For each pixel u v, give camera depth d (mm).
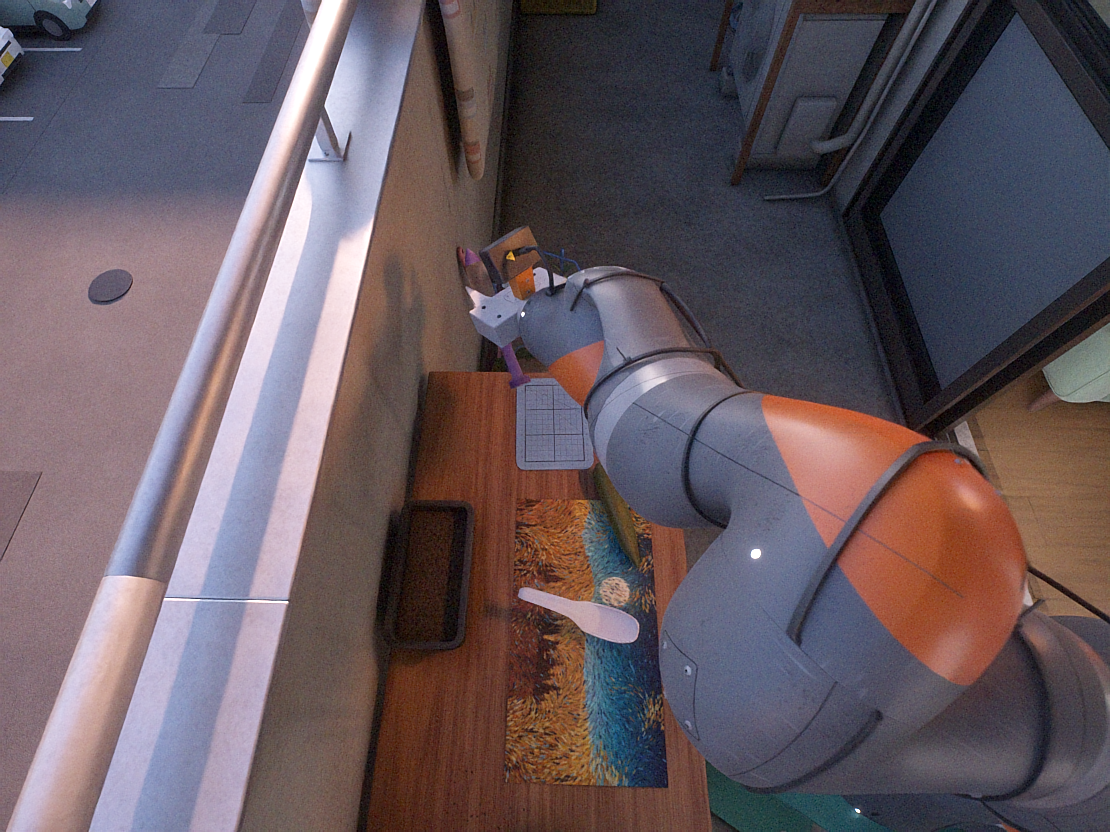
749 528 308
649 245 2176
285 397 595
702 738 304
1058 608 1535
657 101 2587
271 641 483
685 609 323
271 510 537
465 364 1529
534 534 879
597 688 777
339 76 858
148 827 423
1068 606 1537
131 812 427
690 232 2204
